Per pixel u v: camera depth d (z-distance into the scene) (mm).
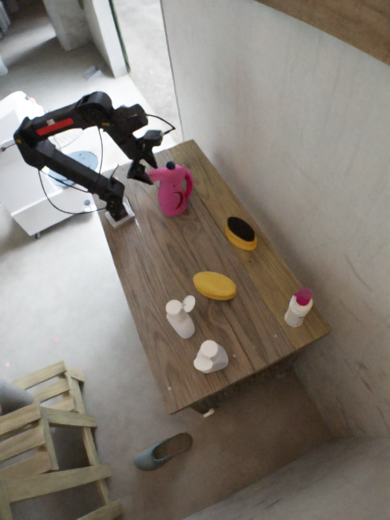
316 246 817
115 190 919
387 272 589
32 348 1673
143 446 1385
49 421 1045
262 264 918
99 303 1801
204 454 1355
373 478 604
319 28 451
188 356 786
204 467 1326
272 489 999
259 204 1062
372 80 425
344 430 1187
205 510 1192
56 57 3992
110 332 1700
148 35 4084
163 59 3541
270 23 571
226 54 799
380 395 805
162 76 3278
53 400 1515
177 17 981
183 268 928
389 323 648
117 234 1015
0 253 2064
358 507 506
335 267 770
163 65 3441
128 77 3340
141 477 1314
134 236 1006
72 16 3739
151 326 836
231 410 1451
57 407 1263
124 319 1737
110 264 1944
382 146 469
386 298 625
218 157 1250
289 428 1390
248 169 1020
